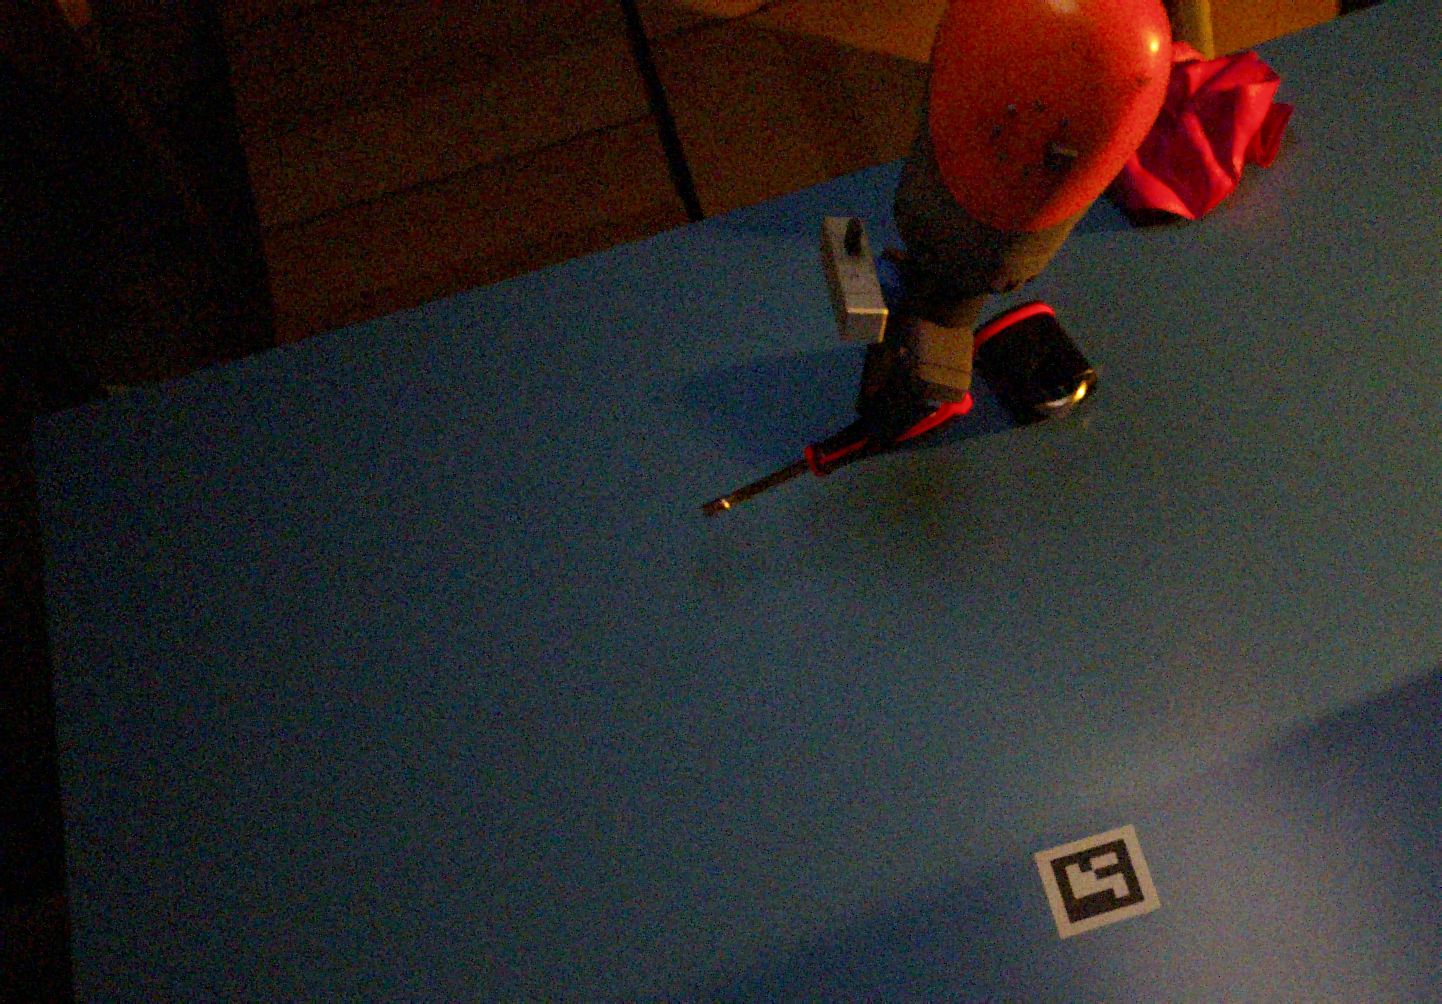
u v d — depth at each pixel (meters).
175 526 1.716
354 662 1.627
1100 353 1.677
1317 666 1.510
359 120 2.452
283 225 2.390
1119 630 1.548
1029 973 1.423
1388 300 1.663
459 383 1.752
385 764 1.577
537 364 1.751
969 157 1.367
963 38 1.339
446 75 2.468
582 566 1.643
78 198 3.106
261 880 1.542
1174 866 1.448
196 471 1.741
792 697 1.558
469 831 1.538
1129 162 1.712
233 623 1.660
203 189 3.084
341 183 2.405
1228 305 1.683
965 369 1.473
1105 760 1.496
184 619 1.668
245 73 2.514
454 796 1.555
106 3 2.792
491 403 1.737
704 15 2.462
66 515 1.736
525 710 1.584
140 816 1.583
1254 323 1.671
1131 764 1.491
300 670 1.630
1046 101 1.327
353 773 1.577
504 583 1.645
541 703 1.585
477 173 2.387
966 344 1.478
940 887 1.464
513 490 1.689
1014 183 1.369
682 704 1.568
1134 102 1.334
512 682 1.598
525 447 1.709
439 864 1.528
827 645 1.576
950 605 1.579
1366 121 1.757
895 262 1.505
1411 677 1.495
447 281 2.311
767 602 1.603
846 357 1.711
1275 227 1.716
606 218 2.327
